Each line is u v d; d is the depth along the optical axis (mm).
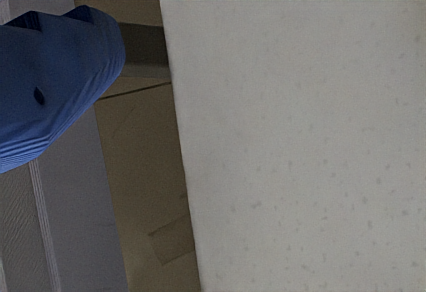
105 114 1390
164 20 244
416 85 214
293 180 228
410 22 214
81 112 113
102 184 271
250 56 232
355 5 220
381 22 217
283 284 229
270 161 230
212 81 237
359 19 220
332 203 223
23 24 111
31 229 245
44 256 247
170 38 243
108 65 119
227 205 236
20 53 105
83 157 267
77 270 257
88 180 267
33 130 103
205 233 239
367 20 219
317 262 225
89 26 118
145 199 1361
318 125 225
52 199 255
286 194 229
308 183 226
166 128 1343
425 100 213
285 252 229
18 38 106
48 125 106
